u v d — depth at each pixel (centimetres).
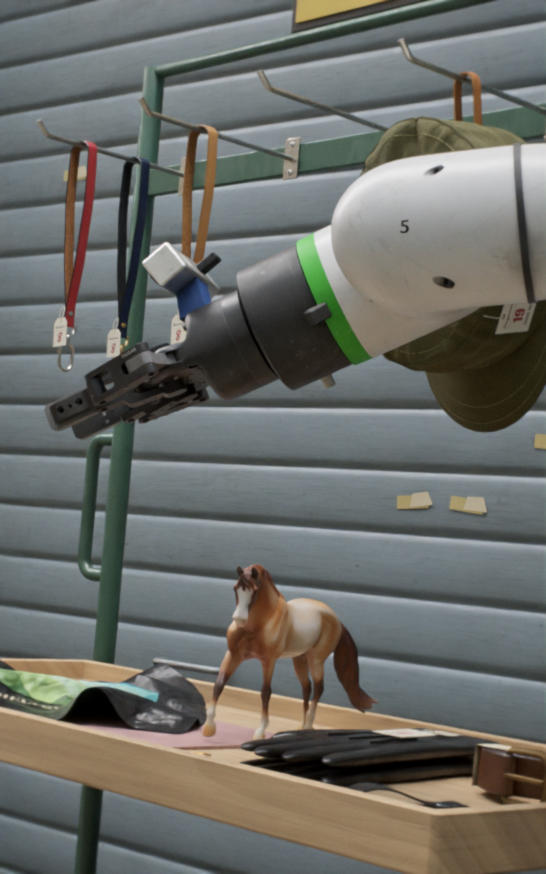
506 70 203.9
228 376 128.7
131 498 241.5
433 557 204.3
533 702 192.8
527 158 110.6
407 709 204.8
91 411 131.0
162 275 129.1
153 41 248.1
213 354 128.2
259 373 129.0
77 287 184.4
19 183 265.9
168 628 235.0
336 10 178.9
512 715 194.5
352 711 164.5
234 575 227.0
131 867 234.3
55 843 245.5
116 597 198.5
